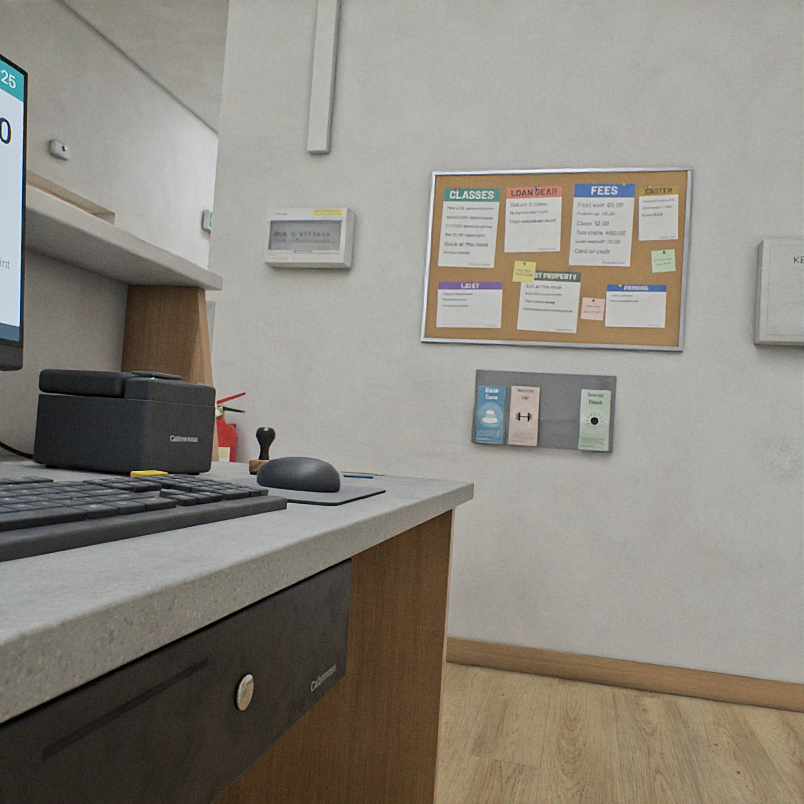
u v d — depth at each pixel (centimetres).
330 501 72.7
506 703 227.6
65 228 102.1
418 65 282.5
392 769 125.2
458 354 272.1
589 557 256.8
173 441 93.8
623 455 256.1
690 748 202.6
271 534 50.8
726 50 255.9
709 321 252.0
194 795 37.8
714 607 246.3
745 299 249.6
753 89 253.0
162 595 33.3
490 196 271.5
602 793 172.7
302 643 51.7
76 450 93.1
